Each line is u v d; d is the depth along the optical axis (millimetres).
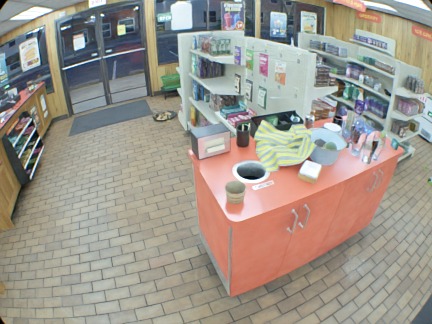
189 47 2869
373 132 1545
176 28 4279
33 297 1249
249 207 990
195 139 1234
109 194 2360
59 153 3088
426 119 3105
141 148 3099
